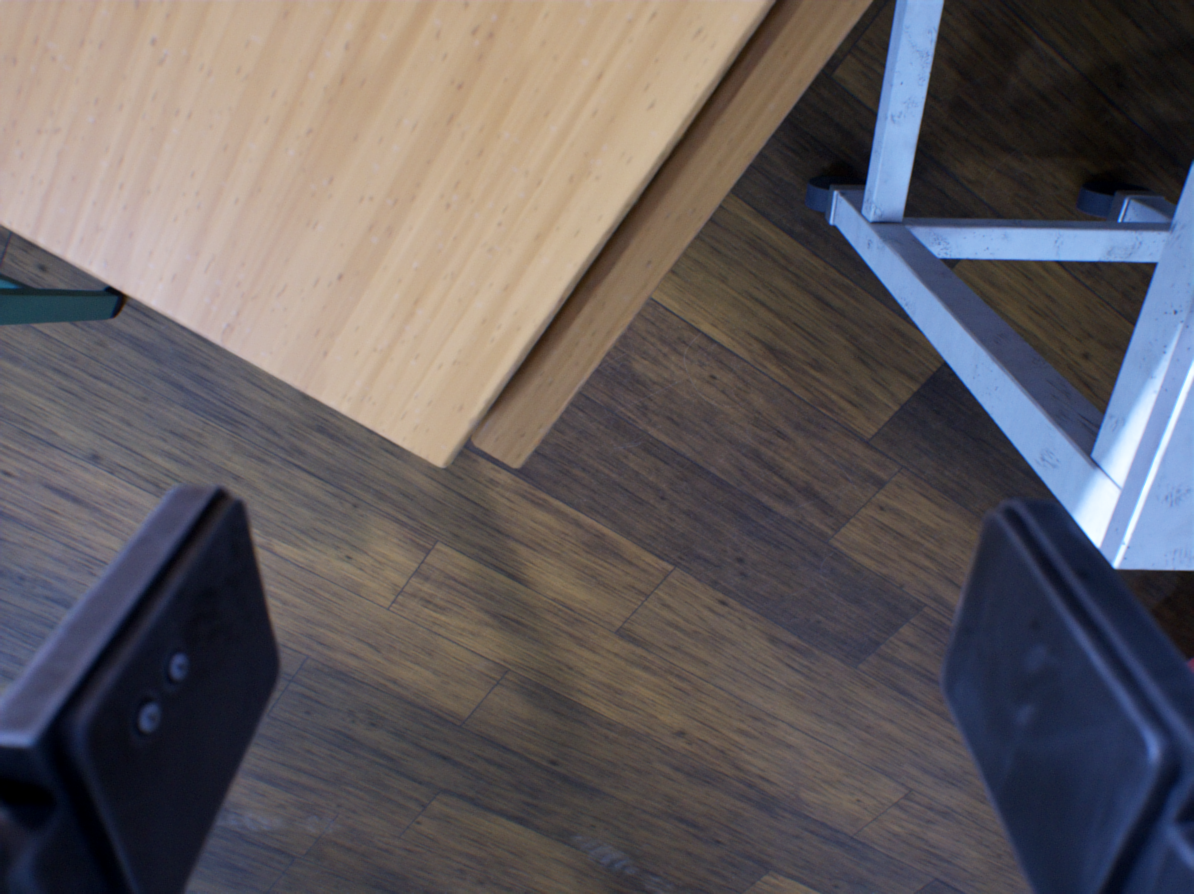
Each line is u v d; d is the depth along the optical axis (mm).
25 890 68
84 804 74
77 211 239
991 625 102
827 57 243
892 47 724
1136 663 78
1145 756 73
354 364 262
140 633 81
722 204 974
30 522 1194
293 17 215
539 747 1416
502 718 1382
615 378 1083
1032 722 92
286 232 242
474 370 263
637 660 1320
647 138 230
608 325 283
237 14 215
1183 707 74
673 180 260
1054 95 917
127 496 1172
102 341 1059
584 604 1265
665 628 1288
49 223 241
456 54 219
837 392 1092
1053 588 89
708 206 264
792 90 247
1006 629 98
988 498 1171
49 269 1014
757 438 1125
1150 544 390
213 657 96
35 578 1242
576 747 1415
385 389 267
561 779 1454
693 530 1199
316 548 1215
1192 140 939
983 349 538
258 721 109
